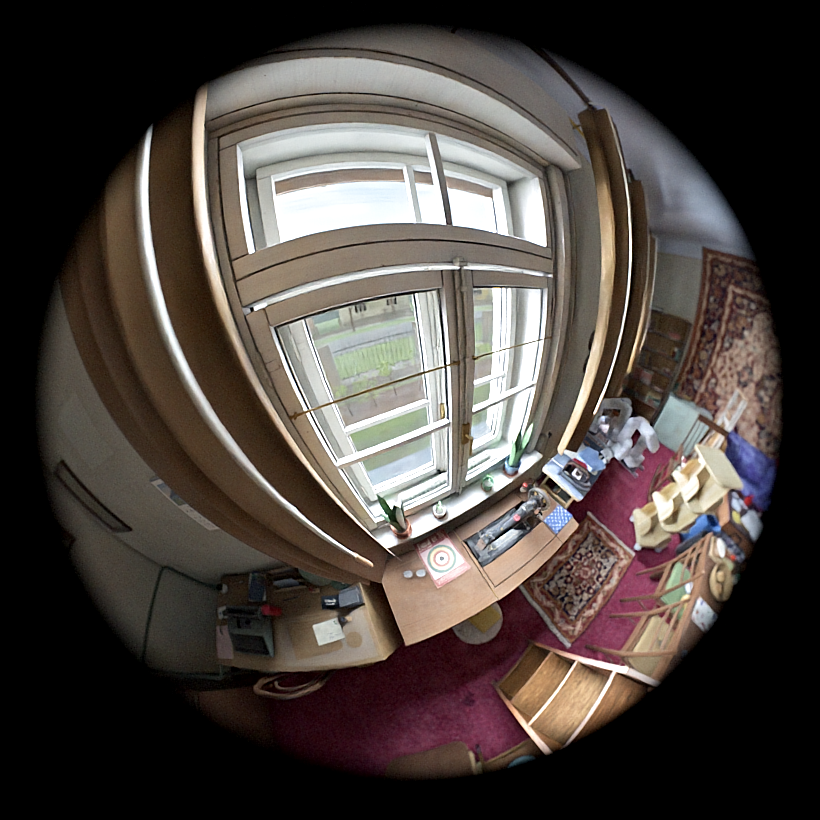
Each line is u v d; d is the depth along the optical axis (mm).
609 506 1135
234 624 318
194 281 107
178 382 104
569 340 720
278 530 208
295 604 563
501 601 865
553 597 734
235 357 186
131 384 64
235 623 325
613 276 377
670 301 869
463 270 421
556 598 716
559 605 658
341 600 584
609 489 1279
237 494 160
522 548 718
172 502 319
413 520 913
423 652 629
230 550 533
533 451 1140
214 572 564
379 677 457
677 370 971
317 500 328
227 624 324
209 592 590
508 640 581
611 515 1052
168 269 69
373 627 501
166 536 330
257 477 150
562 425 1288
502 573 640
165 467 117
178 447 118
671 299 842
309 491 311
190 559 443
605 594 528
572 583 756
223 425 160
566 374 911
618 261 345
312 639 410
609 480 1361
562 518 769
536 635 537
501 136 206
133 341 51
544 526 776
